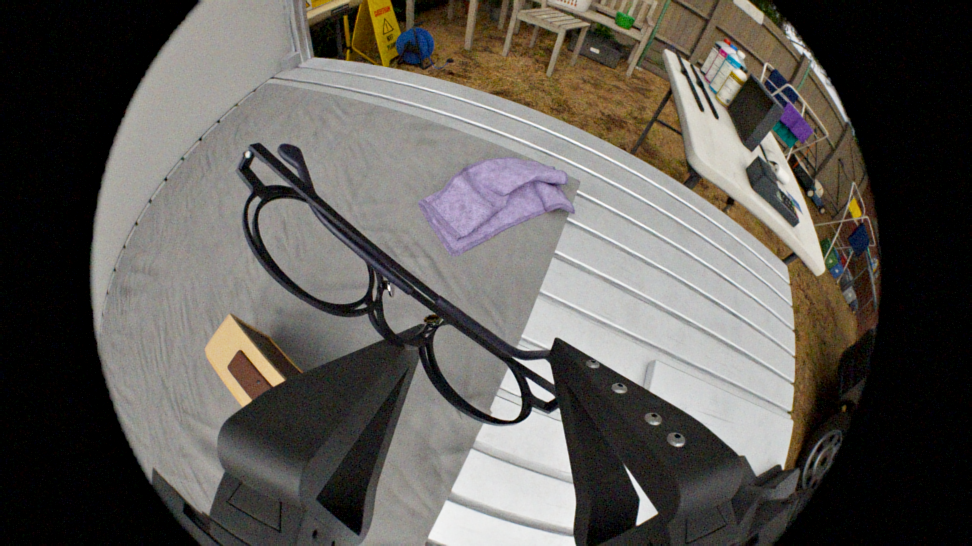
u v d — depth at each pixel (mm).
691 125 543
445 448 242
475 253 333
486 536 207
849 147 1297
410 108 440
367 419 60
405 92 461
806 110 1784
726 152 529
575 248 357
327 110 420
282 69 483
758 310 366
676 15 2107
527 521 226
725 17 1700
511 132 440
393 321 287
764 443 250
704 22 1963
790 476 174
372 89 459
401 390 87
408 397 258
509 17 2609
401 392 87
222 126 388
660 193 435
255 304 269
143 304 225
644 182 439
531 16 1596
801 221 508
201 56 252
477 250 335
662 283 355
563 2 1942
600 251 361
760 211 479
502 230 348
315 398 51
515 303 314
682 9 1985
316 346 263
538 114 475
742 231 443
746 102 575
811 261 462
